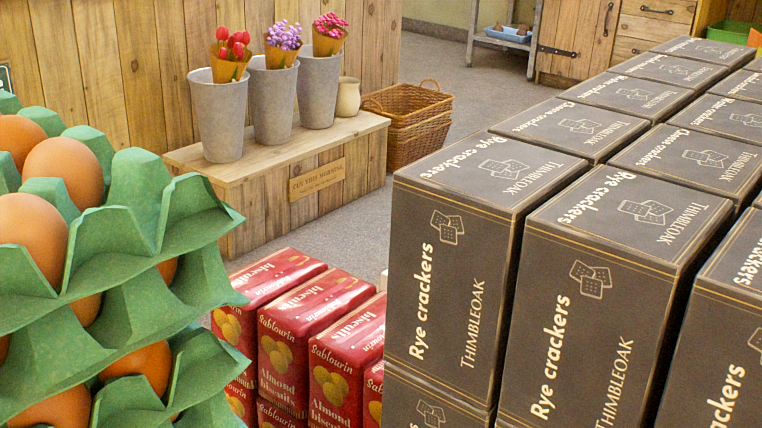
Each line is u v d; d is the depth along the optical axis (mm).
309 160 2682
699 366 294
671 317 304
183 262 468
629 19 4100
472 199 335
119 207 379
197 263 459
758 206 346
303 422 763
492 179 354
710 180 366
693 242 306
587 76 4351
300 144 2701
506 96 4366
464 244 347
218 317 787
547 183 354
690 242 305
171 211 419
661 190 352
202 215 442
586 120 440
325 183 2786
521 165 372
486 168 366
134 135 2482
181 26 2497
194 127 2678
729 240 309
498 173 361
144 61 2423
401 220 366
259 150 2630
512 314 344
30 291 359
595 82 517
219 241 2526
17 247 339
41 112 501
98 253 394
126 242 396
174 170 2552
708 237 318
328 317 739
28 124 462
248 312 748
